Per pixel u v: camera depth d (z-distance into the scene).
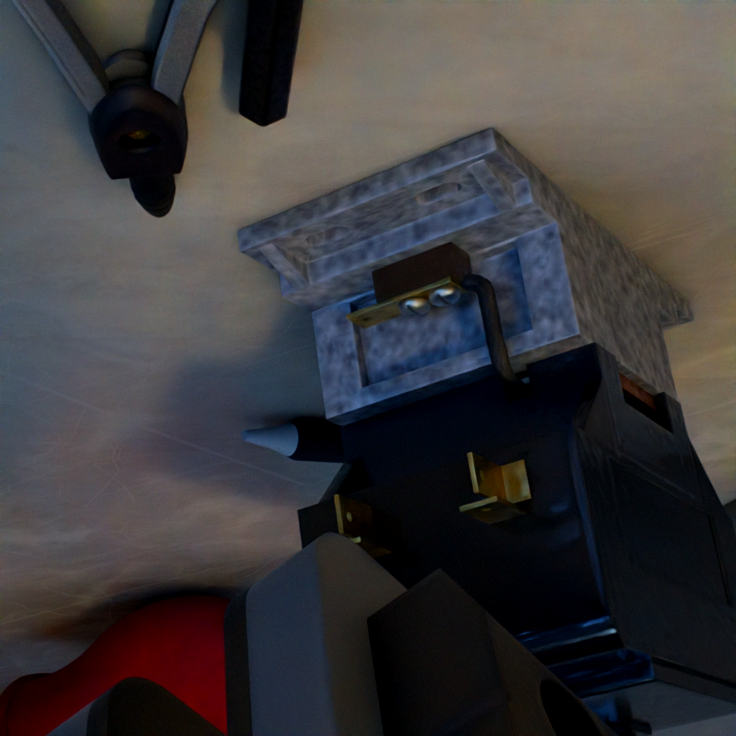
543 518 0.252
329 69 0.241
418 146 0.267
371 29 0.233
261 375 0.349
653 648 0.255
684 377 0.389
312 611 0.084
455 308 0.289
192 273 0.298
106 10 0.220
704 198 0.300
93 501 0.410
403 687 0.081
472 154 0.265
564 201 0.288
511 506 0.249
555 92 0.257
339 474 0.290
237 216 0.280
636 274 0.315
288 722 0.079
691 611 0.279
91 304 0.304
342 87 0.246
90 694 0.472
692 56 0.253
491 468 0.254
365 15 0.230
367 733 0.079
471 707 0.077
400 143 0.265
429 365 0.285
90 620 0.519
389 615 0.086
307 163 0.266
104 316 0.310
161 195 0.253
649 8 0.239
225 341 0.329
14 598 0.482
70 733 0.092
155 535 0.445
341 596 0.086
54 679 0.492
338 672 0.080
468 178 0.270
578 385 0.276
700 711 0.291
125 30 0.225
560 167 0.281
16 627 0.514
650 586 0.263
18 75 0.231
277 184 0.272
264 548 0.472
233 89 0.243
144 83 0.231
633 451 0.277
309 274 0.290
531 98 0.258
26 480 0.389
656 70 0.255
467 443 0.284
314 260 0.290
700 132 0.276
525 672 0.081
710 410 0.415
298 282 0.289
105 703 0.091
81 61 0.218
